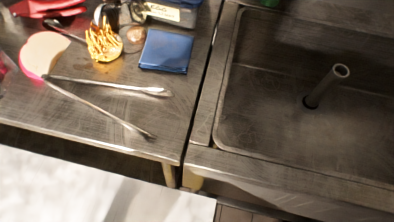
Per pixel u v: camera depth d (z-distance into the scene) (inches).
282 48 34.00
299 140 33.80
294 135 34.07
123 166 43.39
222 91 24.70
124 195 22.86
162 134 22.48
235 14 29.17
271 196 25.48
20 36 26.44
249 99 36.15
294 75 38.14
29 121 22.45
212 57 26.37
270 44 33.87
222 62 26.16
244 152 22.14
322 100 36.63
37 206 22.15
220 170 21.34
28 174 23.27
